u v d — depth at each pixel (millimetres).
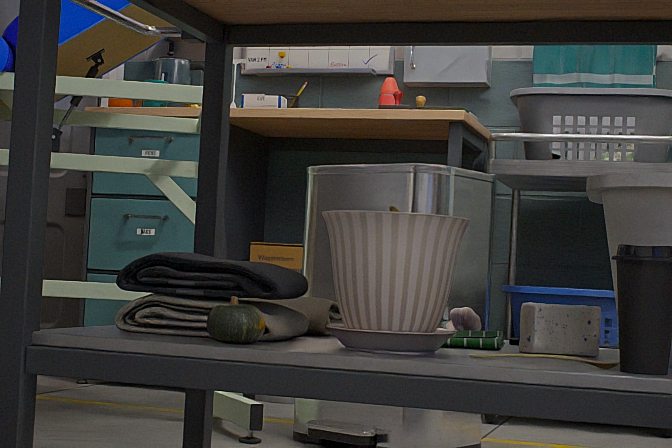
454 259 1449
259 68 3945
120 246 3600
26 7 1469
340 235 1430
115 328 1629
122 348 1424
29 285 1451
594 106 3191
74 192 3919
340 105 3936
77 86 2547
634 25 1842
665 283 1274
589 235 3672
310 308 1718
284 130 3744
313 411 2632
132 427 2739
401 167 2525
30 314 1456
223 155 2049
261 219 3936
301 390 1340
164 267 1549
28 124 1458
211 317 1425
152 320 1548
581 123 3513
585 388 1263
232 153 3661
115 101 3675
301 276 1630
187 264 1539
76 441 2479
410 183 2510
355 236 1411
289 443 2624
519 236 3736
